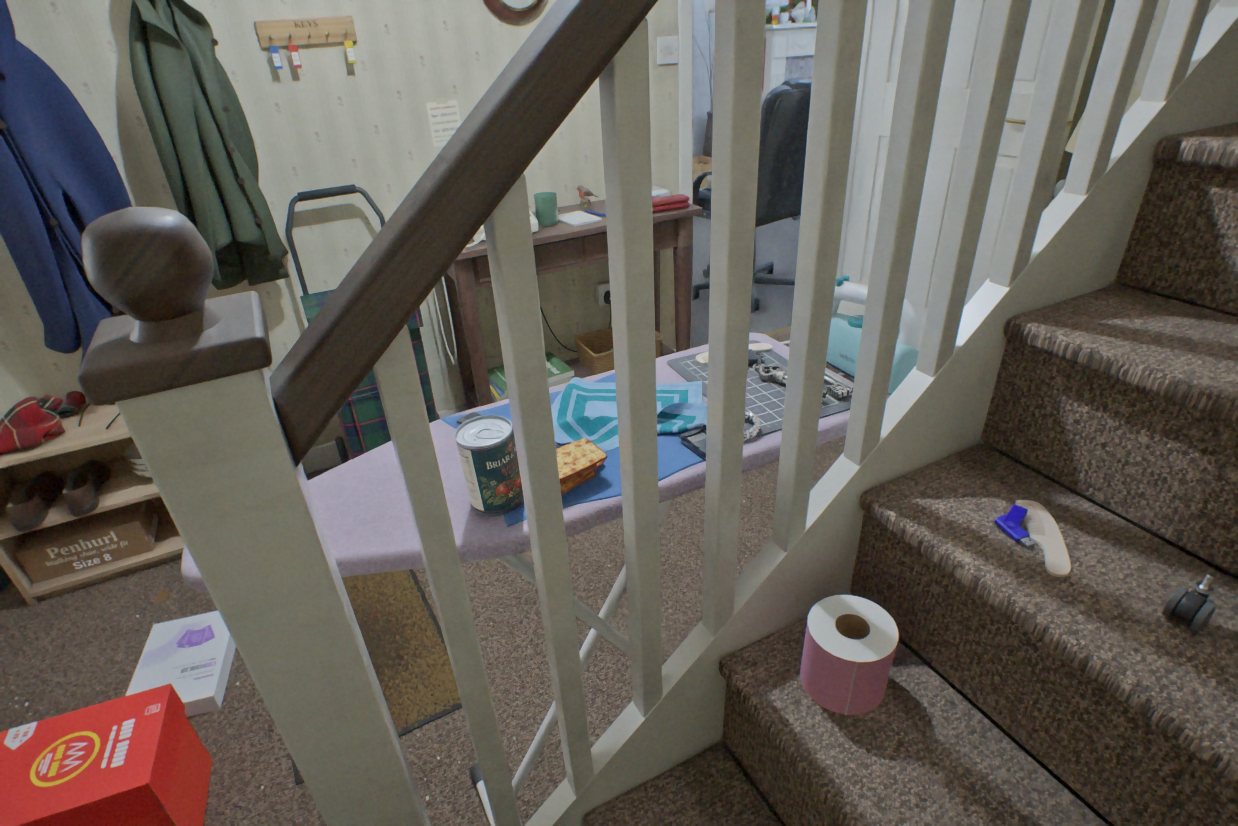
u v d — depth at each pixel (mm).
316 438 532
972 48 2388
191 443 473
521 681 1647
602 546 2055
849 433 901
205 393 463
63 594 1977
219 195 1870
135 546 2031
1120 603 727
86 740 1265
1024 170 819
